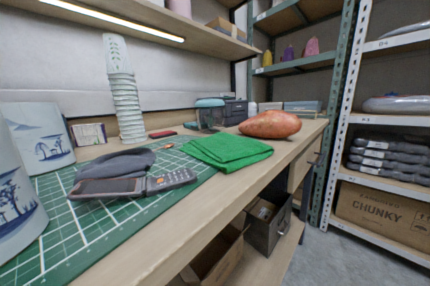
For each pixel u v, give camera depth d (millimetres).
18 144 246
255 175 228
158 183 196
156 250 119
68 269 105
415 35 609
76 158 356
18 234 118
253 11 1176
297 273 813
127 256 115
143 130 493
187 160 295
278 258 713
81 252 117
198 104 508
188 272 515
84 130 457
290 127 372
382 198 826
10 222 114
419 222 746
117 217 153
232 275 654
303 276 798
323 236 1018
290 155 325
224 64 1025
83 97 489
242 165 250
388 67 944
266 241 693
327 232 1046
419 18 826
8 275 104
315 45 936
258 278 638
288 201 833
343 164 1010
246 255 735
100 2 394
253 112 841
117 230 137
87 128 458
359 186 888
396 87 938
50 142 274
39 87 449
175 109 799
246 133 471
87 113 503
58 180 241
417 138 779
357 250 915
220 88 1032
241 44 758
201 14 828
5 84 405
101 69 548
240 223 709
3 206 111
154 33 555
